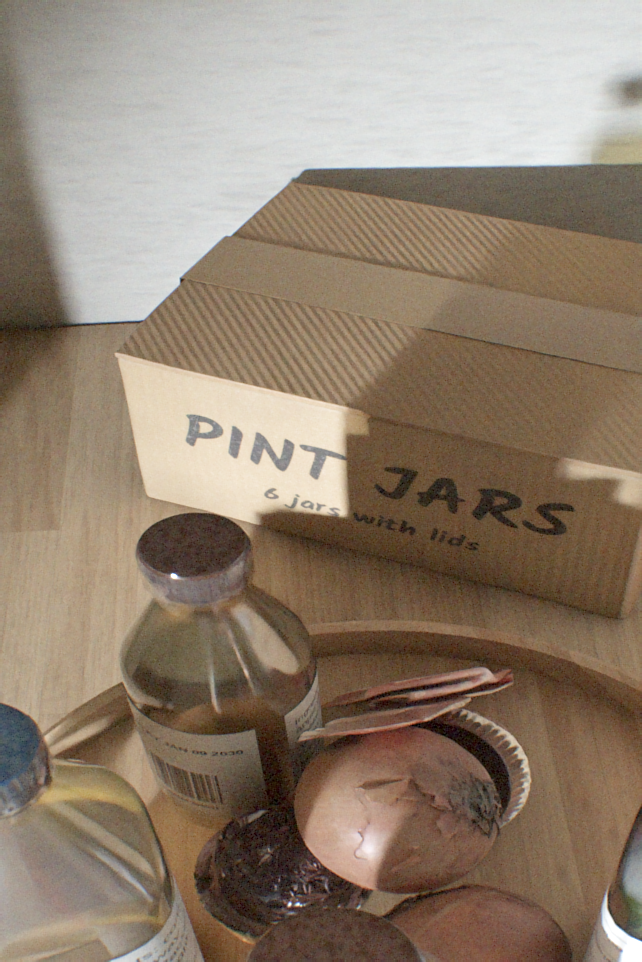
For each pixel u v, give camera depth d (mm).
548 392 674
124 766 639
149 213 860
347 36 763
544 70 786
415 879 515
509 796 568
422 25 759
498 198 861
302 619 738
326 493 733
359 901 562
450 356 696
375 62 777
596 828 607
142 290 913
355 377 687
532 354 695
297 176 841
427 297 732
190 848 606
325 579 758
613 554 685
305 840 531
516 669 671
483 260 756
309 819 523
